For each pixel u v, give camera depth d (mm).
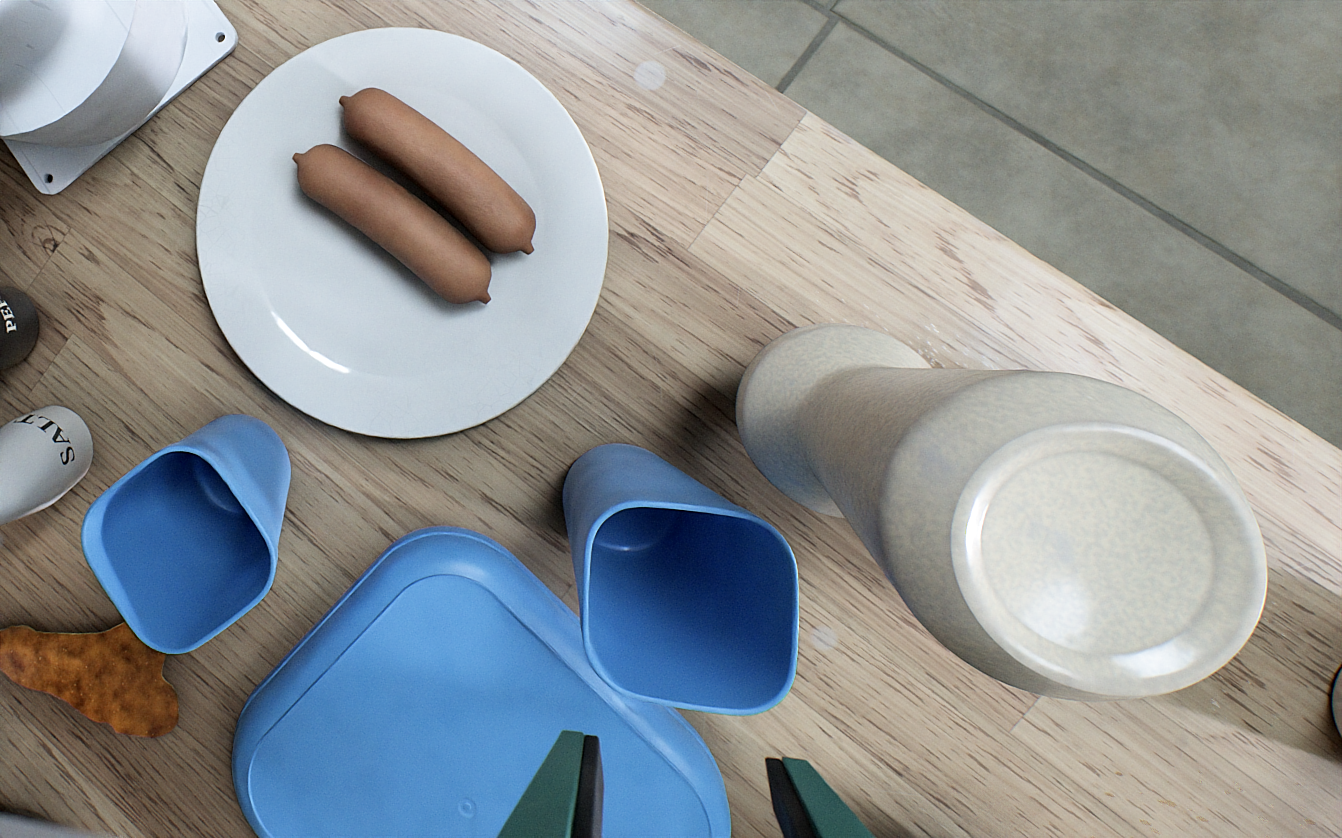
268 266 385
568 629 342
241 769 361
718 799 324
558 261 356
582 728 333
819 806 90
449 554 350
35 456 357
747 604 282
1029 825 321
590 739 111
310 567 382
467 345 365
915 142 1144
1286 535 310
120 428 404
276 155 386
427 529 370
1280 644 308
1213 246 1072
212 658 389
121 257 408
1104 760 318
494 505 367
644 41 364
